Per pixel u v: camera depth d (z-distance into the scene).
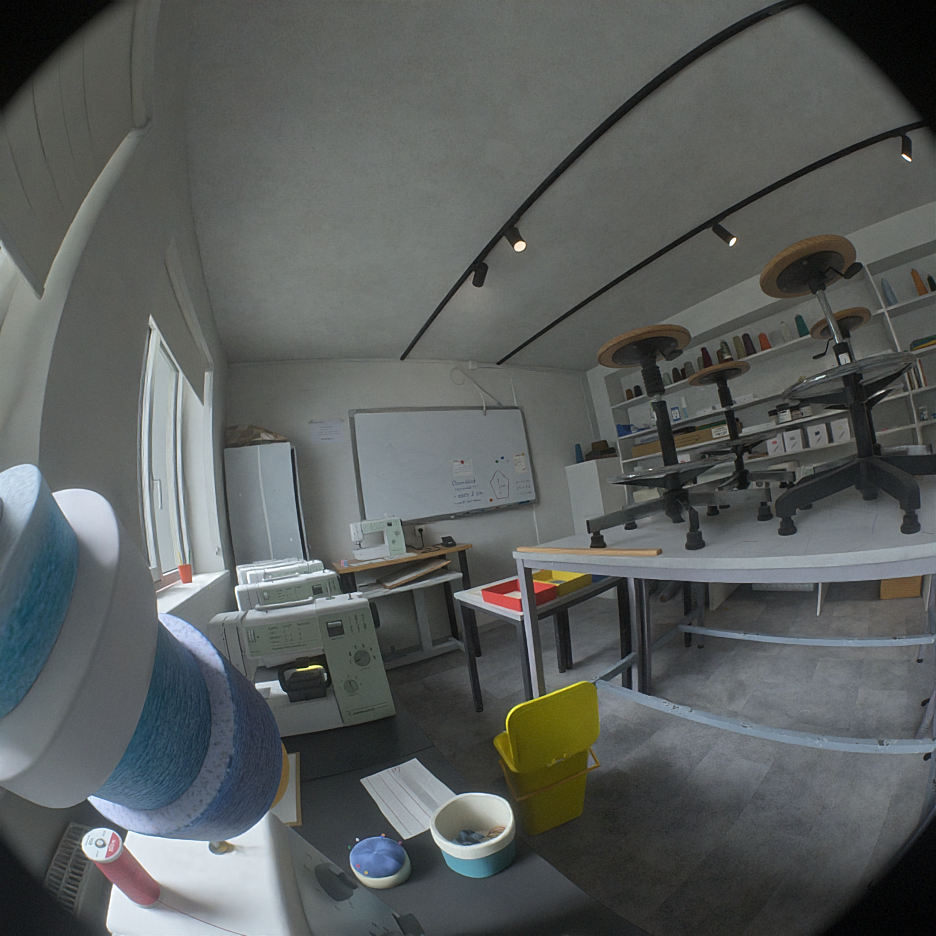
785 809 0.433
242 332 2.079
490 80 0.710
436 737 1.554
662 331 0.898
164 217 0.703
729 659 1.545
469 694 1.993
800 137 0.547
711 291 2.250
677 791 0.797
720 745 0.933
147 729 0.053
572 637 2.599
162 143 0.470
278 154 0.874
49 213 0.197
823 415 1.654
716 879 0.334
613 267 2.005
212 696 0.092
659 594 3.043
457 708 1.838
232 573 1.979
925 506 0.290
